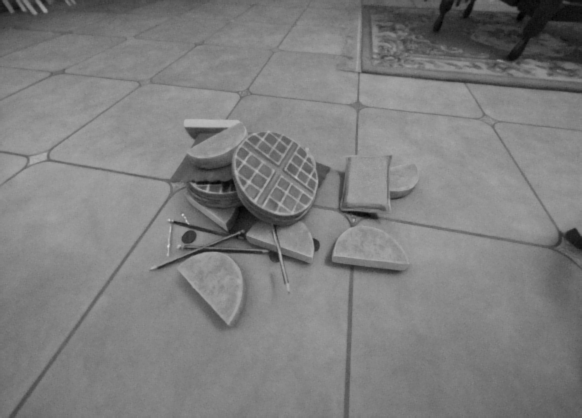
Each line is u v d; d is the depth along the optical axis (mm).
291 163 370
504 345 284
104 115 624
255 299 318
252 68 833
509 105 667
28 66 838
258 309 310
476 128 590
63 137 559
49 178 468
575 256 361
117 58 891
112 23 1208
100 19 1259
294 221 355
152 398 251
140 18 1275
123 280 334
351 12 1359
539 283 334
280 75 795
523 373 266
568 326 298
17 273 340
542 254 363
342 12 1382
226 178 361
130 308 310
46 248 367
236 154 323
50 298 318
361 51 918
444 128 590
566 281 336
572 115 633
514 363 272
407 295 322
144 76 786
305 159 389
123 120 608
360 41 1015
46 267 346
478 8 1463
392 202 431
